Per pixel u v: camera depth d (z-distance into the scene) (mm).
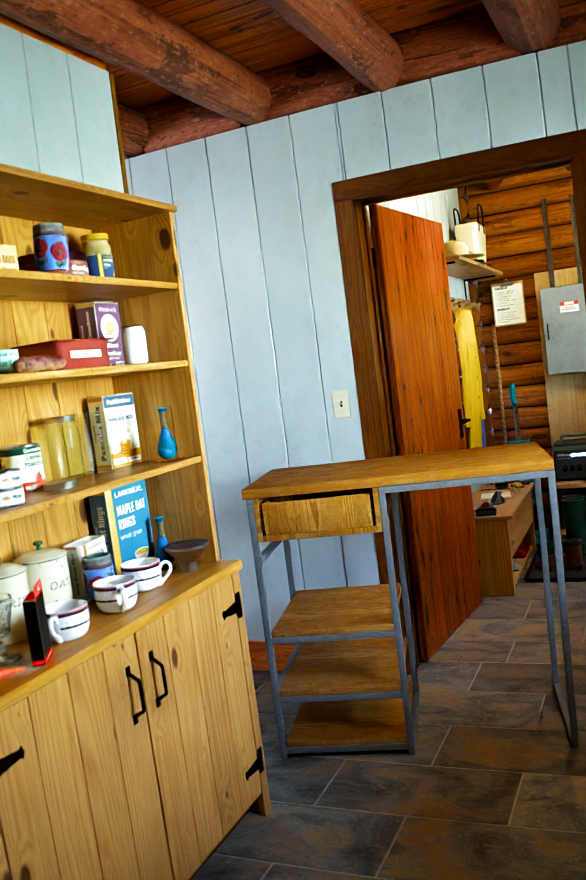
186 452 2442
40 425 2202
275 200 3428
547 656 3455
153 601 2084
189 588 2171
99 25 2344
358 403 3398
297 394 3504
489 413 5780
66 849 1657
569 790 2394
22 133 2236
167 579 2303
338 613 2909
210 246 3579
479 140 3063
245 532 3695
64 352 2012
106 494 2307
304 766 2768
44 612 1733
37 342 2216
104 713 1814
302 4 2372
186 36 2756
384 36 2907
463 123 3078
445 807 2398
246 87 3159
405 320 3604
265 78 3370
